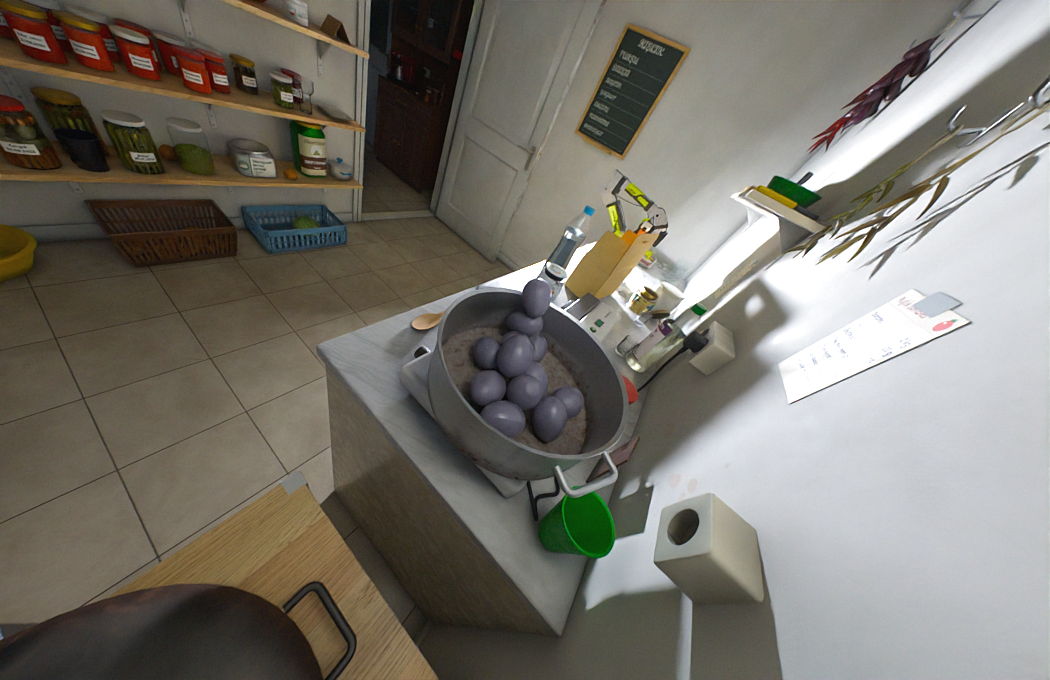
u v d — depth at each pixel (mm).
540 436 446
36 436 864
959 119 499
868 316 332
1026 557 136
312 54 1521
